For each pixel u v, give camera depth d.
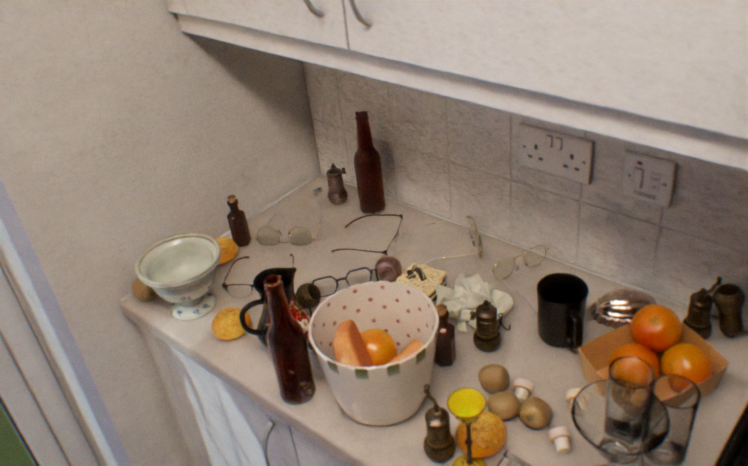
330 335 1.184
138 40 1.327
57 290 1.355
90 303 1.420
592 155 1.270
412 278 1.373
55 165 1.277
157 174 1.449
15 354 1.583
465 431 1.081
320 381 1.236
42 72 1.209
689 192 1.188
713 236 1.199
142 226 1.459
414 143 1.553
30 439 1.693
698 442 1.064
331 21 1.082
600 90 0.848
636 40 0.789
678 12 0.745
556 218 1.399
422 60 1.003
